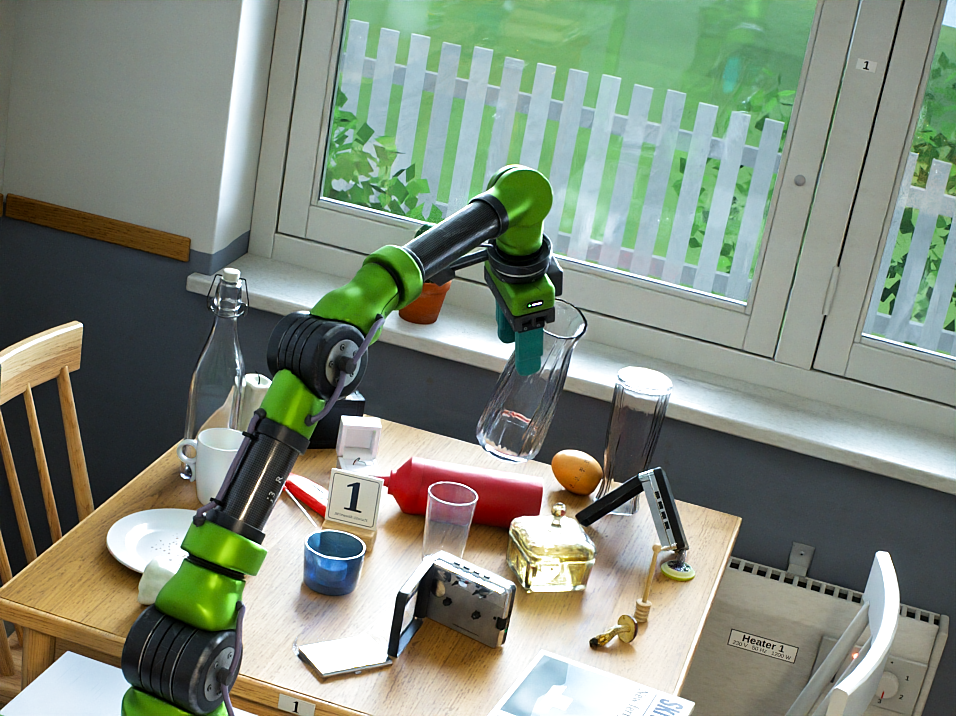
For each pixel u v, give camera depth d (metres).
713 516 2.554
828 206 2.665
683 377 2.777
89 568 2.117
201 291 2.831
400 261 1.656
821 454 2.626
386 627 2.108
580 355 2.789
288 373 1.605
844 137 2.618
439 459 2.578
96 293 2.925
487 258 1.843
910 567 2.682
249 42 2.732
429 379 2.804
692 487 2.740
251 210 2.951
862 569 2.707
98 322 2.944
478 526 2.398
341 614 2.119
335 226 2.922
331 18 2.789
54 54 2.783
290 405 1.598
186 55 2.717
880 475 2.642
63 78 2.794
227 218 2.853
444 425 2.826
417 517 2.392
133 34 2.730
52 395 3.026
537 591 2.255
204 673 1.560
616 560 2.372
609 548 2.402
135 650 1.573
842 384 2.764
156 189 2.820
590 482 2.515
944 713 2.756
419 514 2.382
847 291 2.709
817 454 2.628
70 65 2.782
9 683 2.361
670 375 2.775
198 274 2.843
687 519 2.529
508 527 2.385
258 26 2.749
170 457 2.435
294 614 2.100
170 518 2.238
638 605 2.216
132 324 2.926
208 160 2.774
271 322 2.848
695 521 2.528
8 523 3.158
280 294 2.819
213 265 2.850
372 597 2.169
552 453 2.789
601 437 2.754
